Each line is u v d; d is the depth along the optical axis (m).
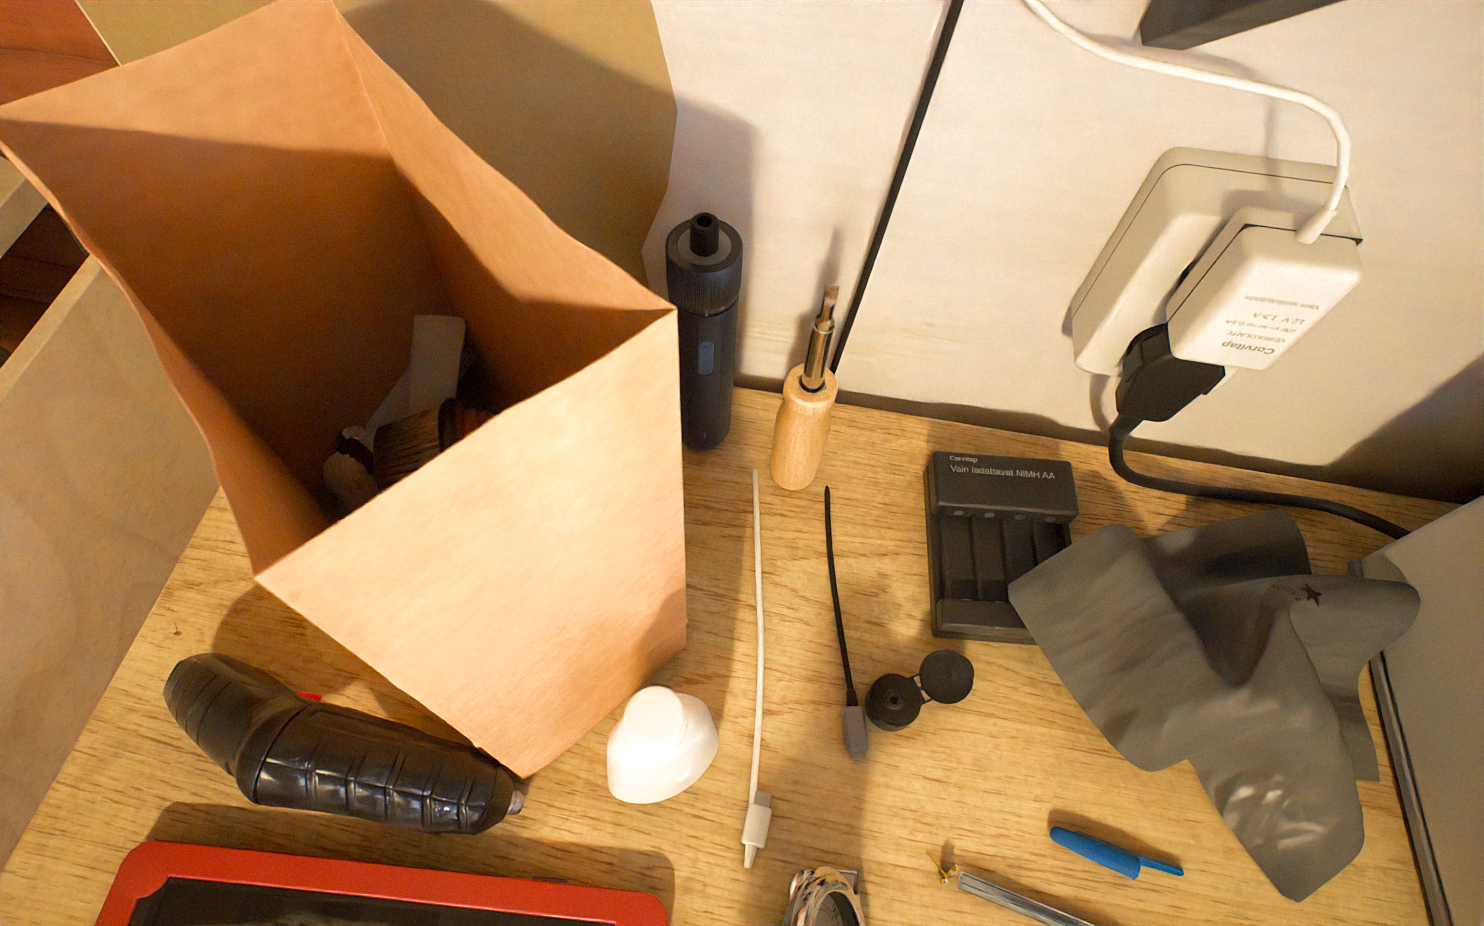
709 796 0.423
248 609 0.468
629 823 0.416
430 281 0.402
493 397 0.474
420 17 0.379
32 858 0.403
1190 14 0.275
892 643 0.466
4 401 0.423
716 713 0.444
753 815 0.414
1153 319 0.396
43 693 0.477
